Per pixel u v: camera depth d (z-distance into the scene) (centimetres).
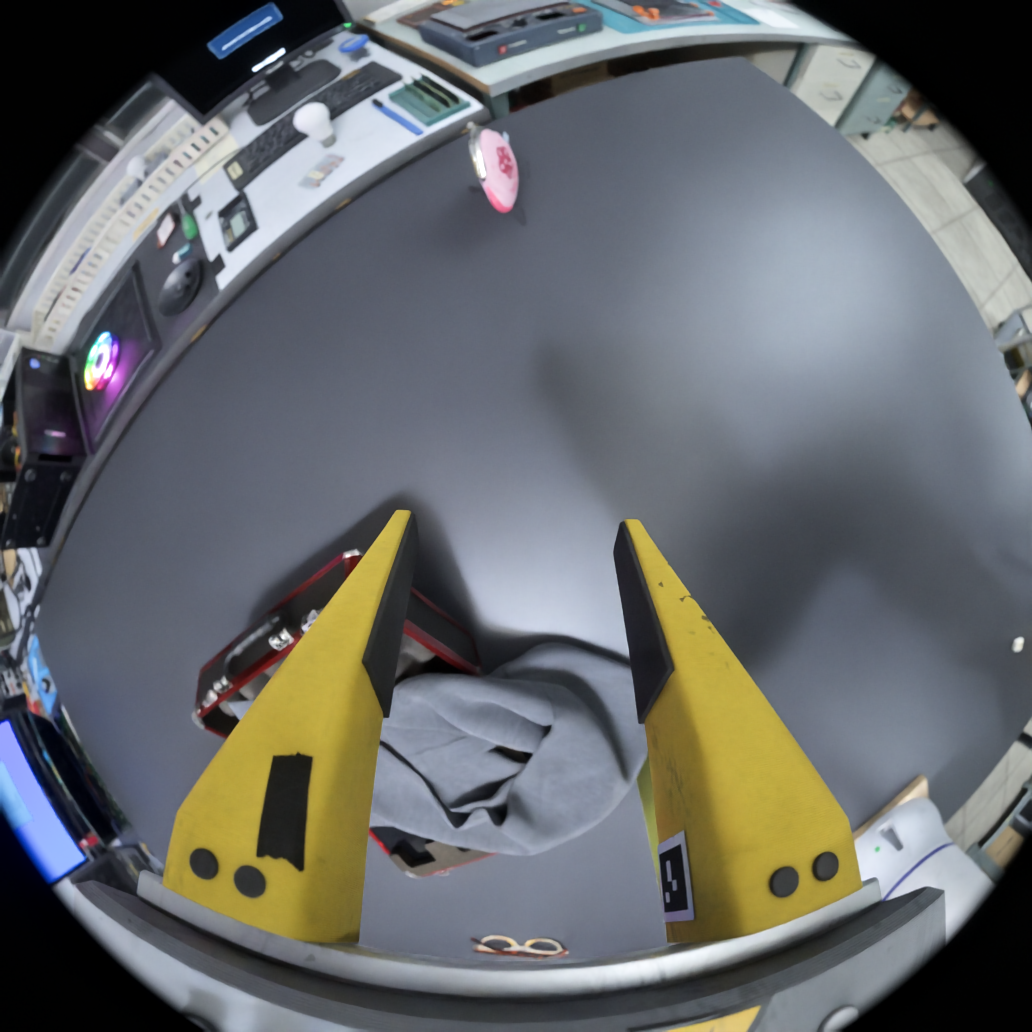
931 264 36.5
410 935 48.5
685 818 5.5
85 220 49.8
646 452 42.6
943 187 96.6
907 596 39.9
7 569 63.4
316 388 45.7
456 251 43.5
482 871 46.4
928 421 38.5
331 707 5.7
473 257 43.3
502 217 42.8
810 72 54.6
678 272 41.3
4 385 47.6
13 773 47.4
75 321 57.7
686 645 7.1
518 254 42.9
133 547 49.9
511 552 44.3
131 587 50.3
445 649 36.2
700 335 41.4
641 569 9.0
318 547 46.3
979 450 37.4
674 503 42.5
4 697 56.5
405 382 44.6
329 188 50.0
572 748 37.2
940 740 39.3
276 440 46.4
